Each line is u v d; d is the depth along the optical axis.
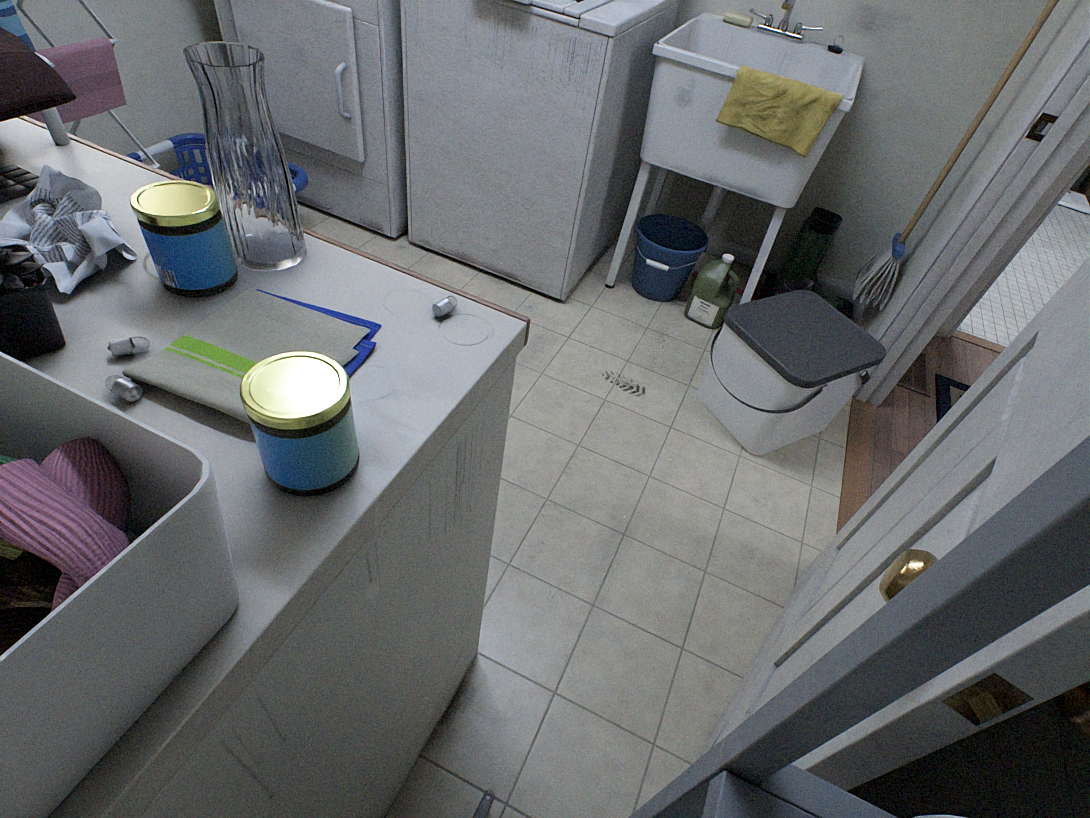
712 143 1.853
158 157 2.223
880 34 1.974
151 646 0.327
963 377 2.322
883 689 0.263
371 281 0.676
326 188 2.327
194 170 2.273
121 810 0.331
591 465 1.728
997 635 0.215
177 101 2.204
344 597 0.500
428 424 0.543
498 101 1.846
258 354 0.559
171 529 0.296
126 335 0.562
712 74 1.724
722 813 0.364
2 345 0.501
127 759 0.337
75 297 0.586
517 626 1.364
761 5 2.053
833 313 1.860
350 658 0.574
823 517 1.725
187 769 0.378
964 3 1.847
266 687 0.434
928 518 0.772
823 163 2.281
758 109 1.714
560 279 2.174
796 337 1.745
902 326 1.904
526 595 1.419
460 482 0.676
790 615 1.303
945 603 0.217
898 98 2.062
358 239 2.343
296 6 1.864
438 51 1.824
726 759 0.382
